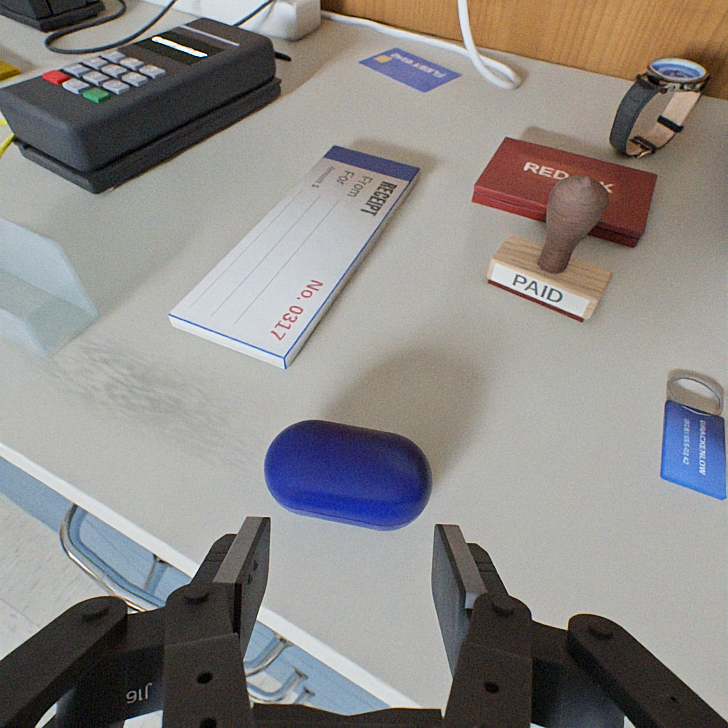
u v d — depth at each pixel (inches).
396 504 7.47
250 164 14.87
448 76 18.93
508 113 17.33
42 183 13.91
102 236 12.58
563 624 7.42
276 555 7.89
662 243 13.09
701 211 14.04
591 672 3.84
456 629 4.66
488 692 3.14
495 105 17.67
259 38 15.75
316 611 7.42
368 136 16.11
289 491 7.60
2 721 3.10
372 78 18.74
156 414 9.42
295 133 16.07
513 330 11.03
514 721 2.94
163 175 14.35
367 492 7.51
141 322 10.84
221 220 13.16
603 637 4.00
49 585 41.23
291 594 7.55
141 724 35.86
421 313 11.28
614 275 12.26
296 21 20.04
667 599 7.68
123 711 3.94
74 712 3.84
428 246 12.78
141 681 3.96
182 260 12.13
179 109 14.20
